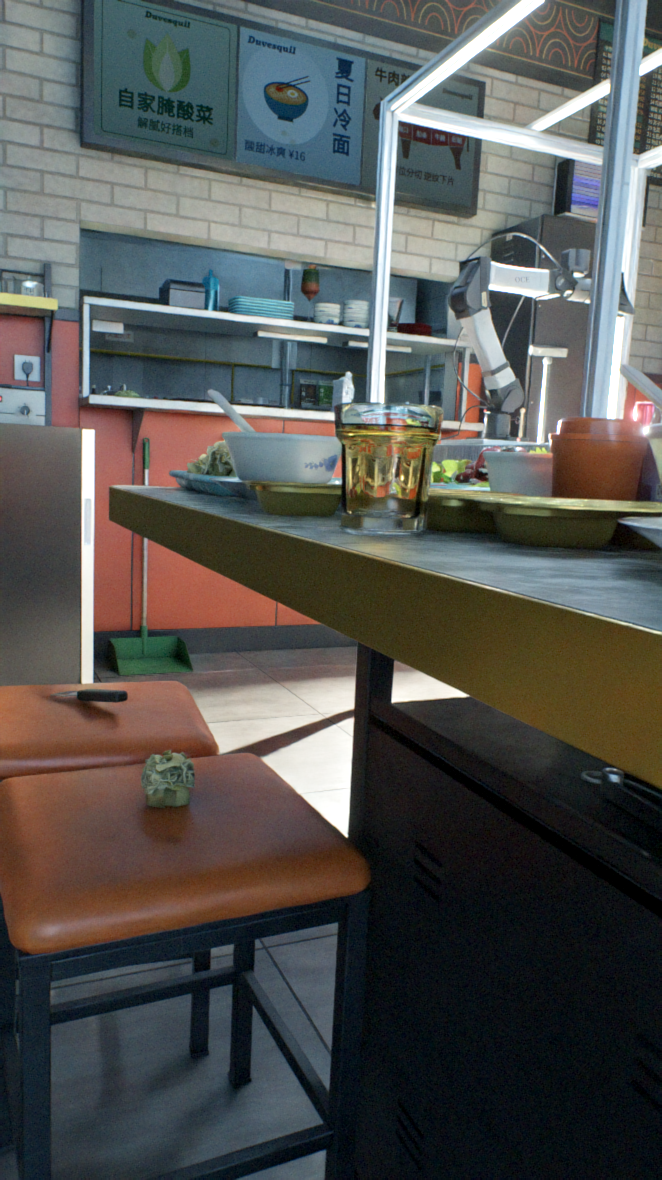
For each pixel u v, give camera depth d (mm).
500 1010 659
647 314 4117
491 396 2211
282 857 765
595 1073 560
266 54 3159
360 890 783
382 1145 850
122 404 2988
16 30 2893
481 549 416
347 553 388
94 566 3273
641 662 222
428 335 3699
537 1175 619
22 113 2938
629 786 646
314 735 2513
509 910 645
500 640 280
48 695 1208
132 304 3082
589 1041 565
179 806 846
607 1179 552
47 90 2957
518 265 3528
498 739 788
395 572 346
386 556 363
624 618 233
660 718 217
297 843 791
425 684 3166
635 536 455
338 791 2093
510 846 643
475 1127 694
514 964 641
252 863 752
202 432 3356
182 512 670
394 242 3548
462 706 892
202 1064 1130
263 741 2437
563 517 434
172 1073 1111
